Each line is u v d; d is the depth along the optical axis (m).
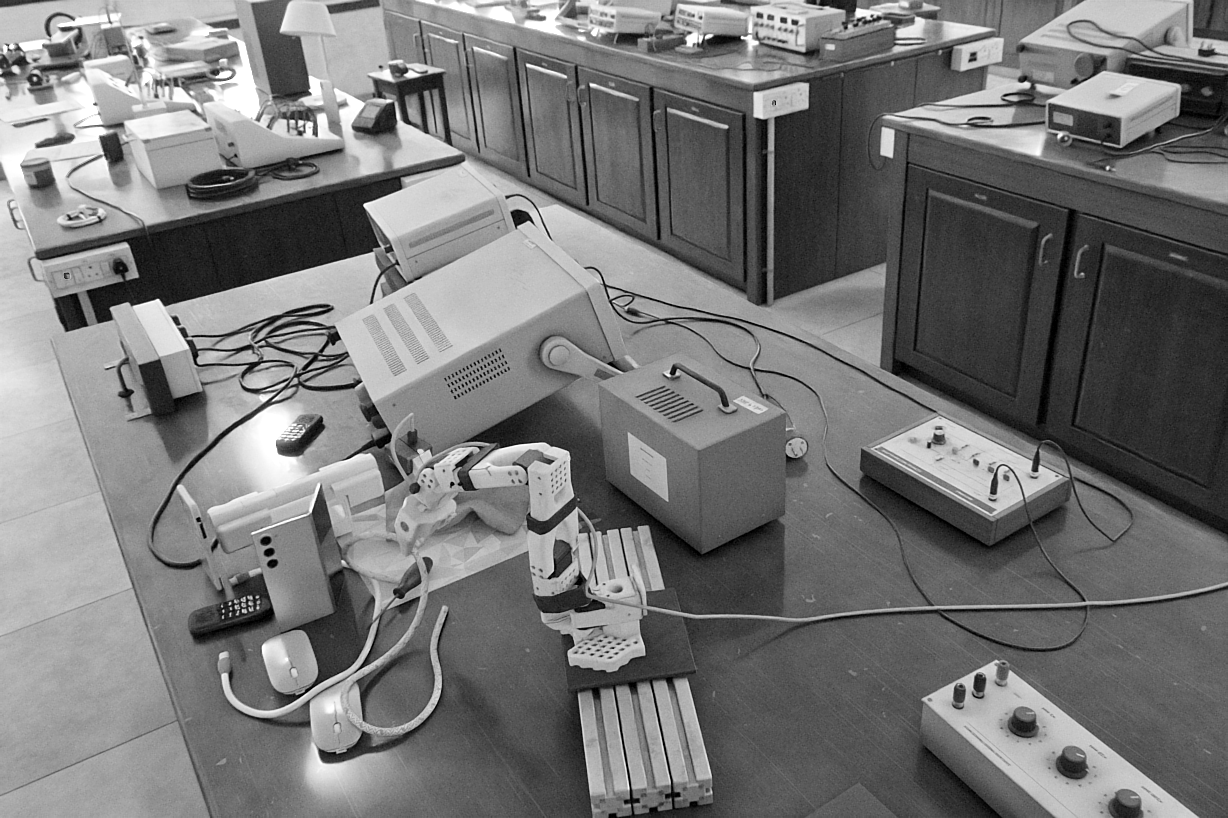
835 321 4.075
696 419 1.401
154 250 2.900
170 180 3.151
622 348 1.704
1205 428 2.667
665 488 1.443
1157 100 2.822
